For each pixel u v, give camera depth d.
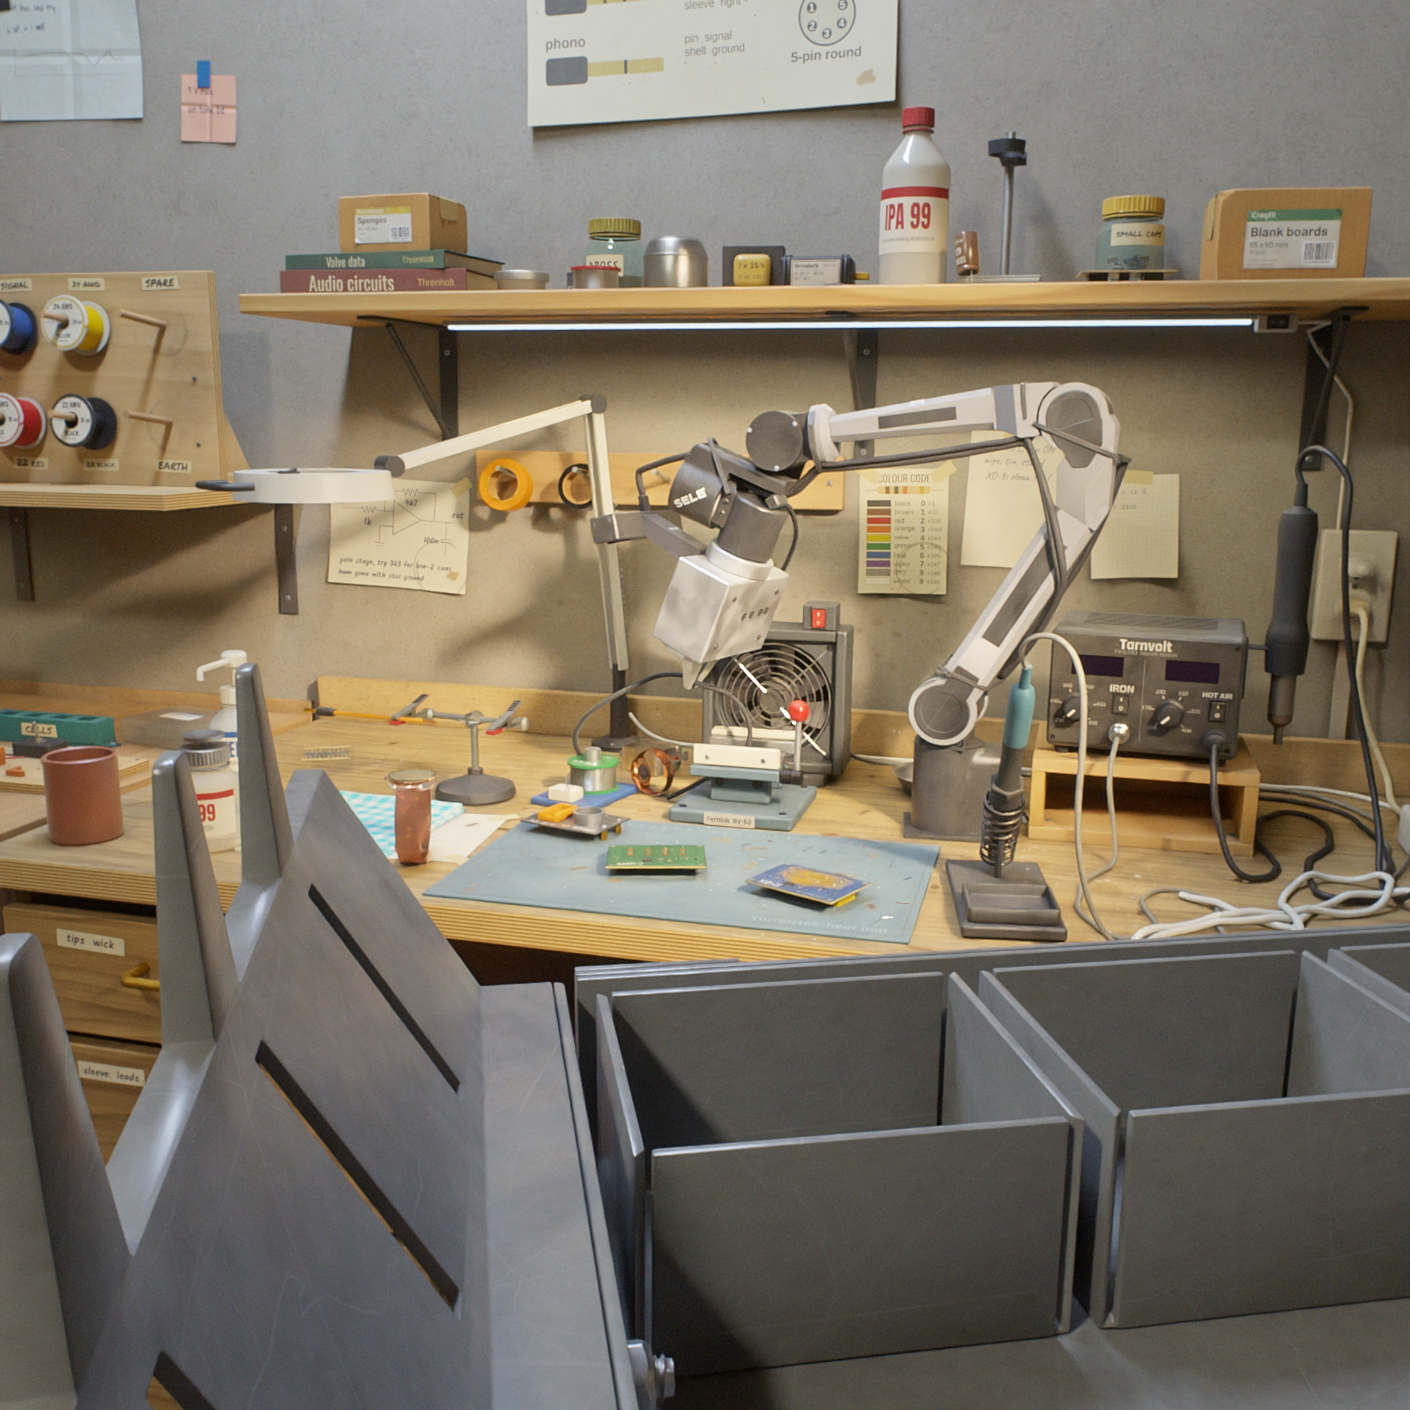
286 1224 0.200
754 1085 0.405
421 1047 0.311
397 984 0.322
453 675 1.770
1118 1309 0.338
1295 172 1.411
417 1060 0.303
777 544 1.627
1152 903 1.144
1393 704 1.487
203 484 1.311
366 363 1.716
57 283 1.640
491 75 1.605
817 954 1.050
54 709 1.841
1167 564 1.512
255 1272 0.183
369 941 0.322
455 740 1.689
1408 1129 0.341
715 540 1.360
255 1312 0.177
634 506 1.663
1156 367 1.482
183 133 1.716
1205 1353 0.331
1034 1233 0.329
